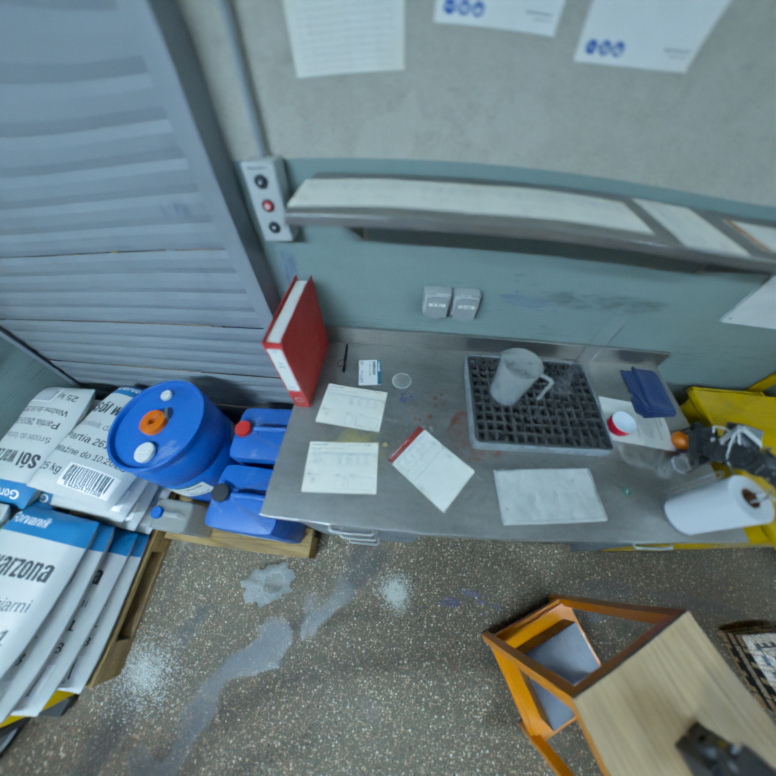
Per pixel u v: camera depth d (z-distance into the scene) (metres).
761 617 1.150
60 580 0.827
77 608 0.880
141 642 1.099
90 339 1.124
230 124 0.530
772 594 1.203
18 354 1.213
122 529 1.233
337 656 1.118
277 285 0.889
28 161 0.549
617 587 1.262
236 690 1.026
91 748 0.901
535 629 1.070
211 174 0.544
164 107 0.441
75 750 0.899
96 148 0.530
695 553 1.333
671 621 0.615
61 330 1.085
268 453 1.115
